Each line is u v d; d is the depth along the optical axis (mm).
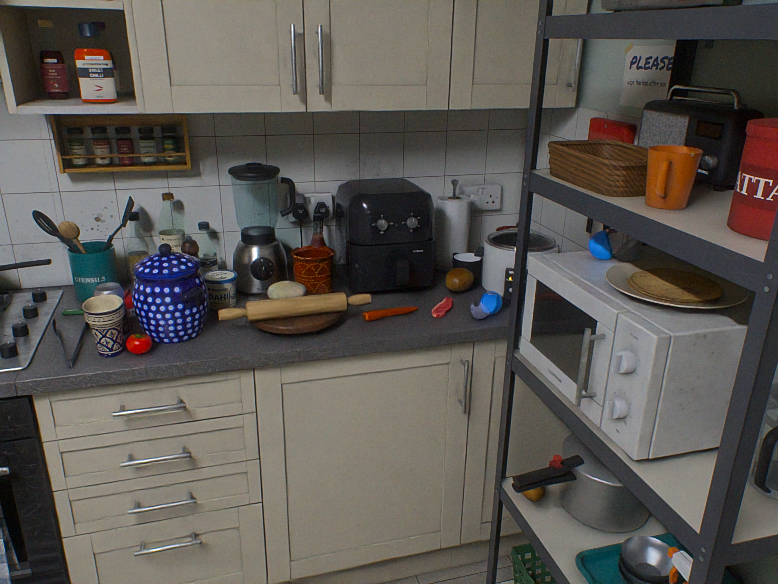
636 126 1700
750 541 1040
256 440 1709
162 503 1705
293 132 2029
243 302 1900
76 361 1546
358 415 1778
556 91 1889
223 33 1596
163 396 1598
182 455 1618
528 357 1568
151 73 1578
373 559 1972
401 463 1879
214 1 1566
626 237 1780
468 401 1859
